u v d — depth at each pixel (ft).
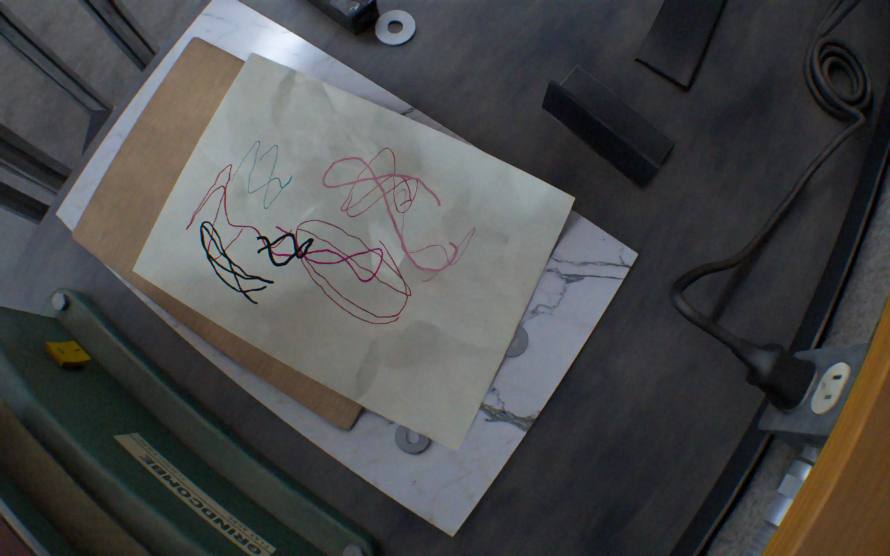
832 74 1.729
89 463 0.948
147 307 1.552
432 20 1.743
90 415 1.095
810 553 0.519
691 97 1.698
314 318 1.532
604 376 1.524
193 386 1.507
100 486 0.942
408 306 1.541
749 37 1.750
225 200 1.599
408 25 1.729
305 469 1.465
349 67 1.709
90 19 5.080
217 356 1.520
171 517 0.969
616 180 1.639
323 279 1.555
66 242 1.590
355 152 1.630
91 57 4.981
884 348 0.591
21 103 4.887
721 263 1.477
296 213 1.592
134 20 3.067
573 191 1.631
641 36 1.740
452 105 1.683
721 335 1.157
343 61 1.713
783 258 1.593
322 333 1.524
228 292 1.544
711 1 1.752
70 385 1.141
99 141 1.661
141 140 1.639
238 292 1.545
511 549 1.422
